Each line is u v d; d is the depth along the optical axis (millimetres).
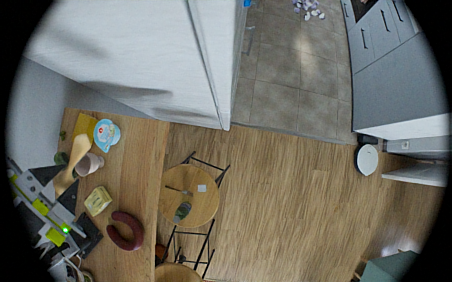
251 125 1404
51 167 192
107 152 476
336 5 1509
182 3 157
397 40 744
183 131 1405
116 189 467
